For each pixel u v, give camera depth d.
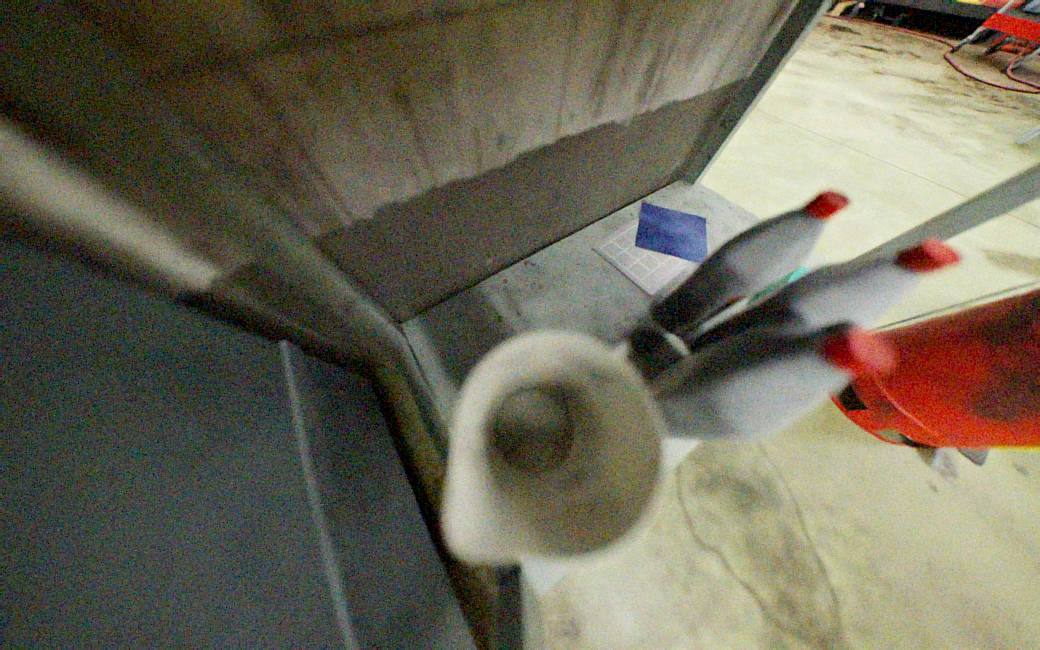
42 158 0.162
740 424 0.241
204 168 0.175
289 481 0.242
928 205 0.985
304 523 0.231
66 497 0.118
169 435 0.172
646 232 0.675
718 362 0.273
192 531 0.156
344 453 0.344
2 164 0.155
